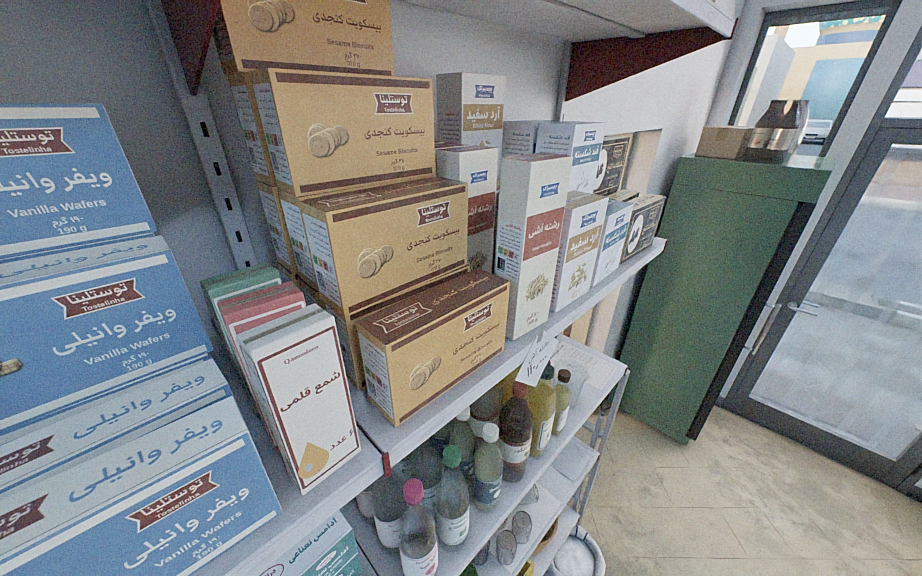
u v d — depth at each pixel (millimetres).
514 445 730
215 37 372
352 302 376
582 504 1614
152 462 234
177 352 318
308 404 290
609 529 1984
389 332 352
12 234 267
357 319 398
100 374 284
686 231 1993
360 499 676
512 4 584
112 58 386
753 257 1811
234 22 341
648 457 2390
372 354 366
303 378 277
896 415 2093
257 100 359
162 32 393
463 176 506
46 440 249
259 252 567
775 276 1773
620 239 721
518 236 459
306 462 310
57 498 213
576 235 556
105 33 376
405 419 397
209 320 549
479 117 641
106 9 371
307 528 315
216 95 460
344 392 317
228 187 489
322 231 339
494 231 664
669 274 2137
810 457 2398
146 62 405
